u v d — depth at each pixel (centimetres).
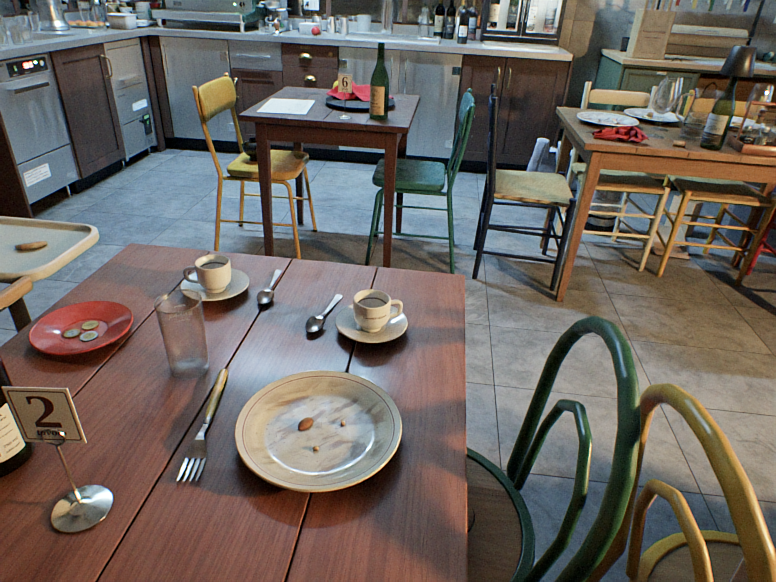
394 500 60.0
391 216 240.3
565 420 180.7
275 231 302.7
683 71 377.3
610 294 257.7
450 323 91.8
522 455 102.4
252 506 58.4
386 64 378.1
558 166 273.3
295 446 65.2
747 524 48.5
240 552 53.7
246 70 391.7
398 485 61.8
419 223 322.3
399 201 297.6
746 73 189.3
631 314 242.5
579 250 299.6
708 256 301.1
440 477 63.1
